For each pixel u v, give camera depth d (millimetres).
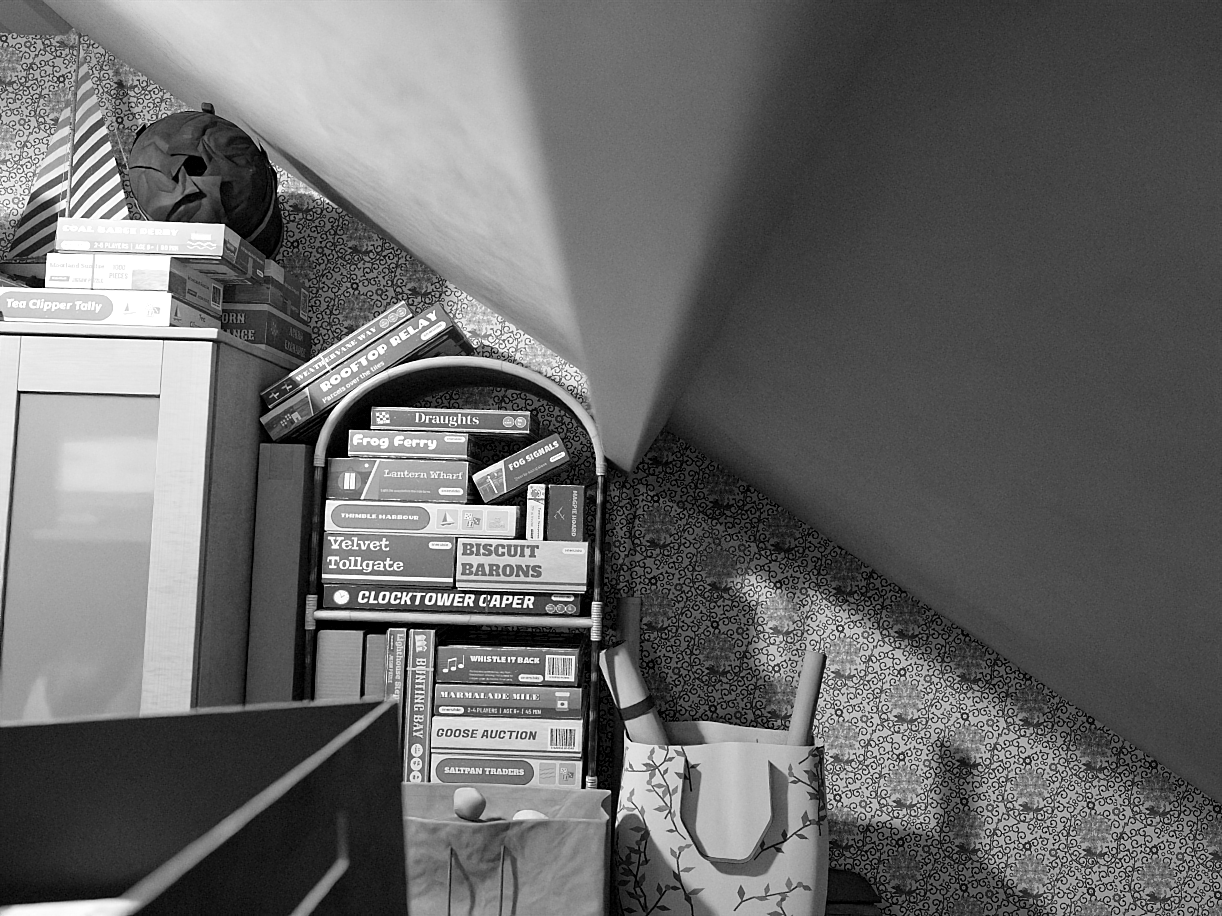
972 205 418
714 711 2000
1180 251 356
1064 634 1282
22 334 1538
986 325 525
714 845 1627
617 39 154
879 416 844
